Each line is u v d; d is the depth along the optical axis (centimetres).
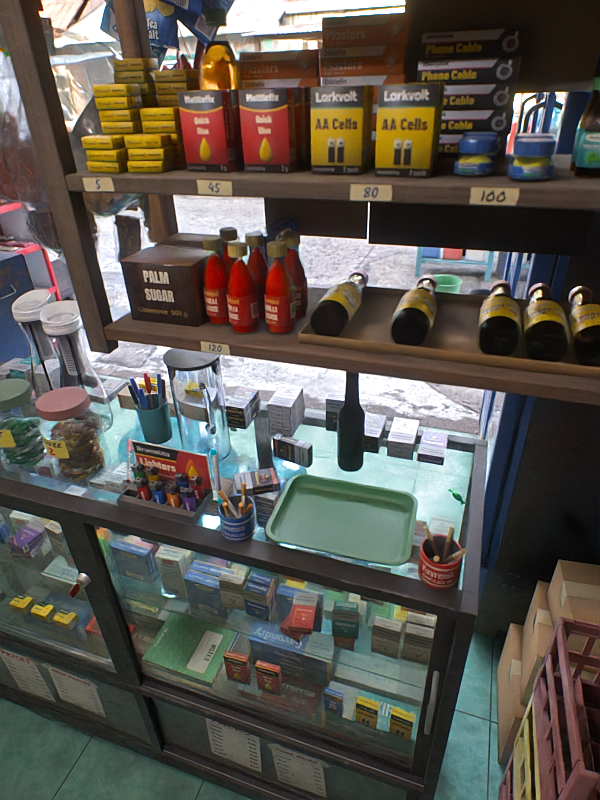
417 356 71.3
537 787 105.2
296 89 64.9
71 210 74.4
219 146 67.3
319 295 93.3
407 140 58.9
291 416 113.9
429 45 68.4
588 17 66.2
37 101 67.4
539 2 67.0
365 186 59.5
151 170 70.3
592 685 112.9
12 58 65.6
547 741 103.7
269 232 83.1
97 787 153.0
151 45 140.8
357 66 72.7
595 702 116.2
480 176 60.3
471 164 58.6
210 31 134.9
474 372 67.4
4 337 167.7
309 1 934.4
